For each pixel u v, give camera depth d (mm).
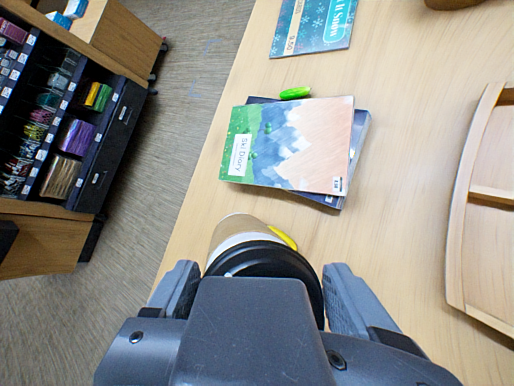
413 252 354
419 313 341
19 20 1447
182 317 124
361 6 498
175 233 583
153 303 119
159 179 1752
